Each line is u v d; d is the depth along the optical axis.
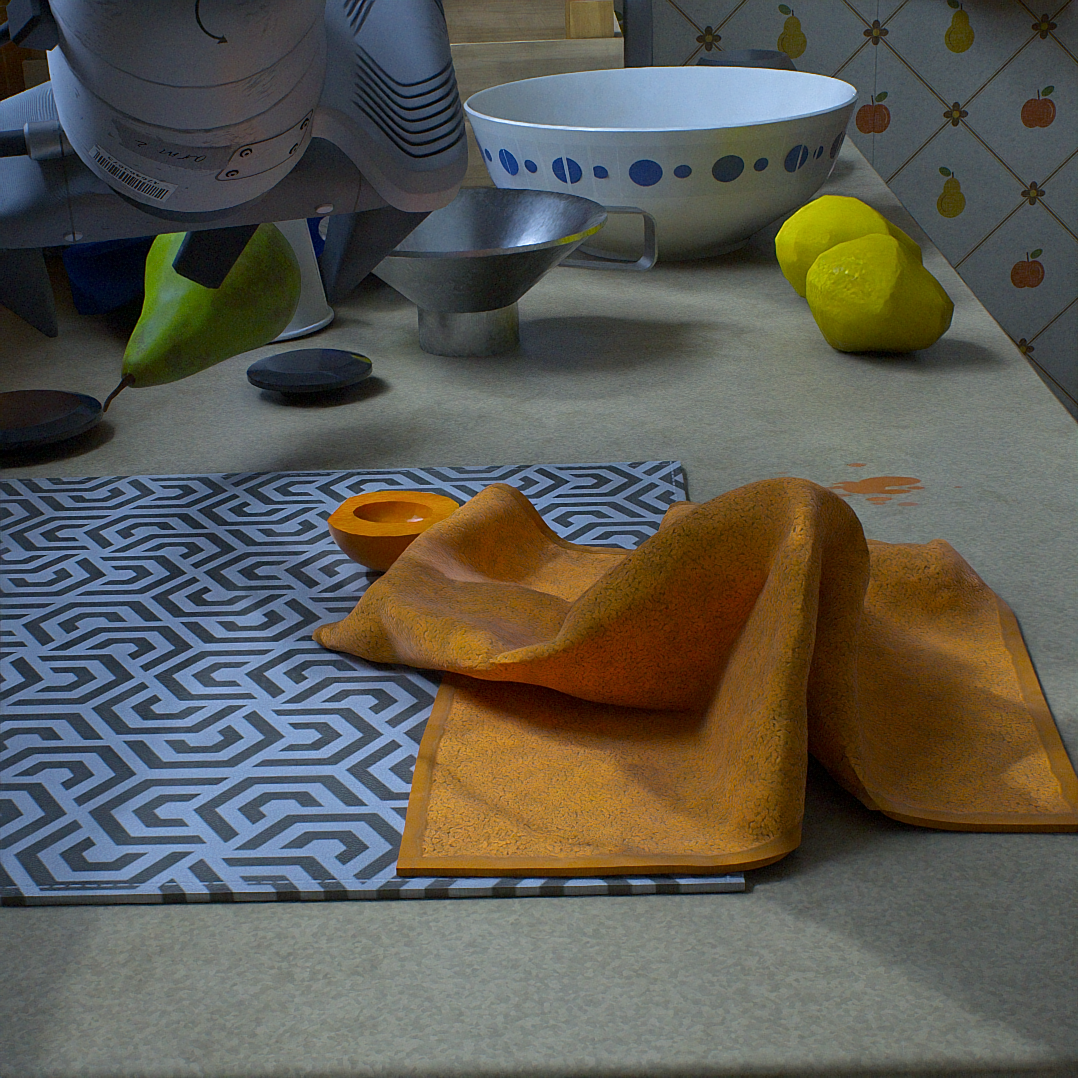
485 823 0.473
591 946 0.430
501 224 0.934
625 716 0.524
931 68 1.942
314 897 0.453
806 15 1.924
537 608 0.555
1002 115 1.959
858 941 0.428
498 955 0.428
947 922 0.434
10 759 0.520
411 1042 0.400
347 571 0.638
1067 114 1.957
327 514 0.690
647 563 0.508
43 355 0.916
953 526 0.662
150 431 0.798
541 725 0.521
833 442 0.751
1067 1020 0.398
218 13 0.414
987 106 1.956
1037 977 0.413
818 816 0.480
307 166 0.550
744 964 0.421
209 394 0.845
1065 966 0.416
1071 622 0.584
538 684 0.520
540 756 0.505
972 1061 0.388
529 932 0.437
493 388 0.837
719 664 0.518
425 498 0.643
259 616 0.605
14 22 0.452
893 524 0.666
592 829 0.468
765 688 0.477
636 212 0.905
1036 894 0.443
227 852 0.470
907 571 0.580
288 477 0.729
